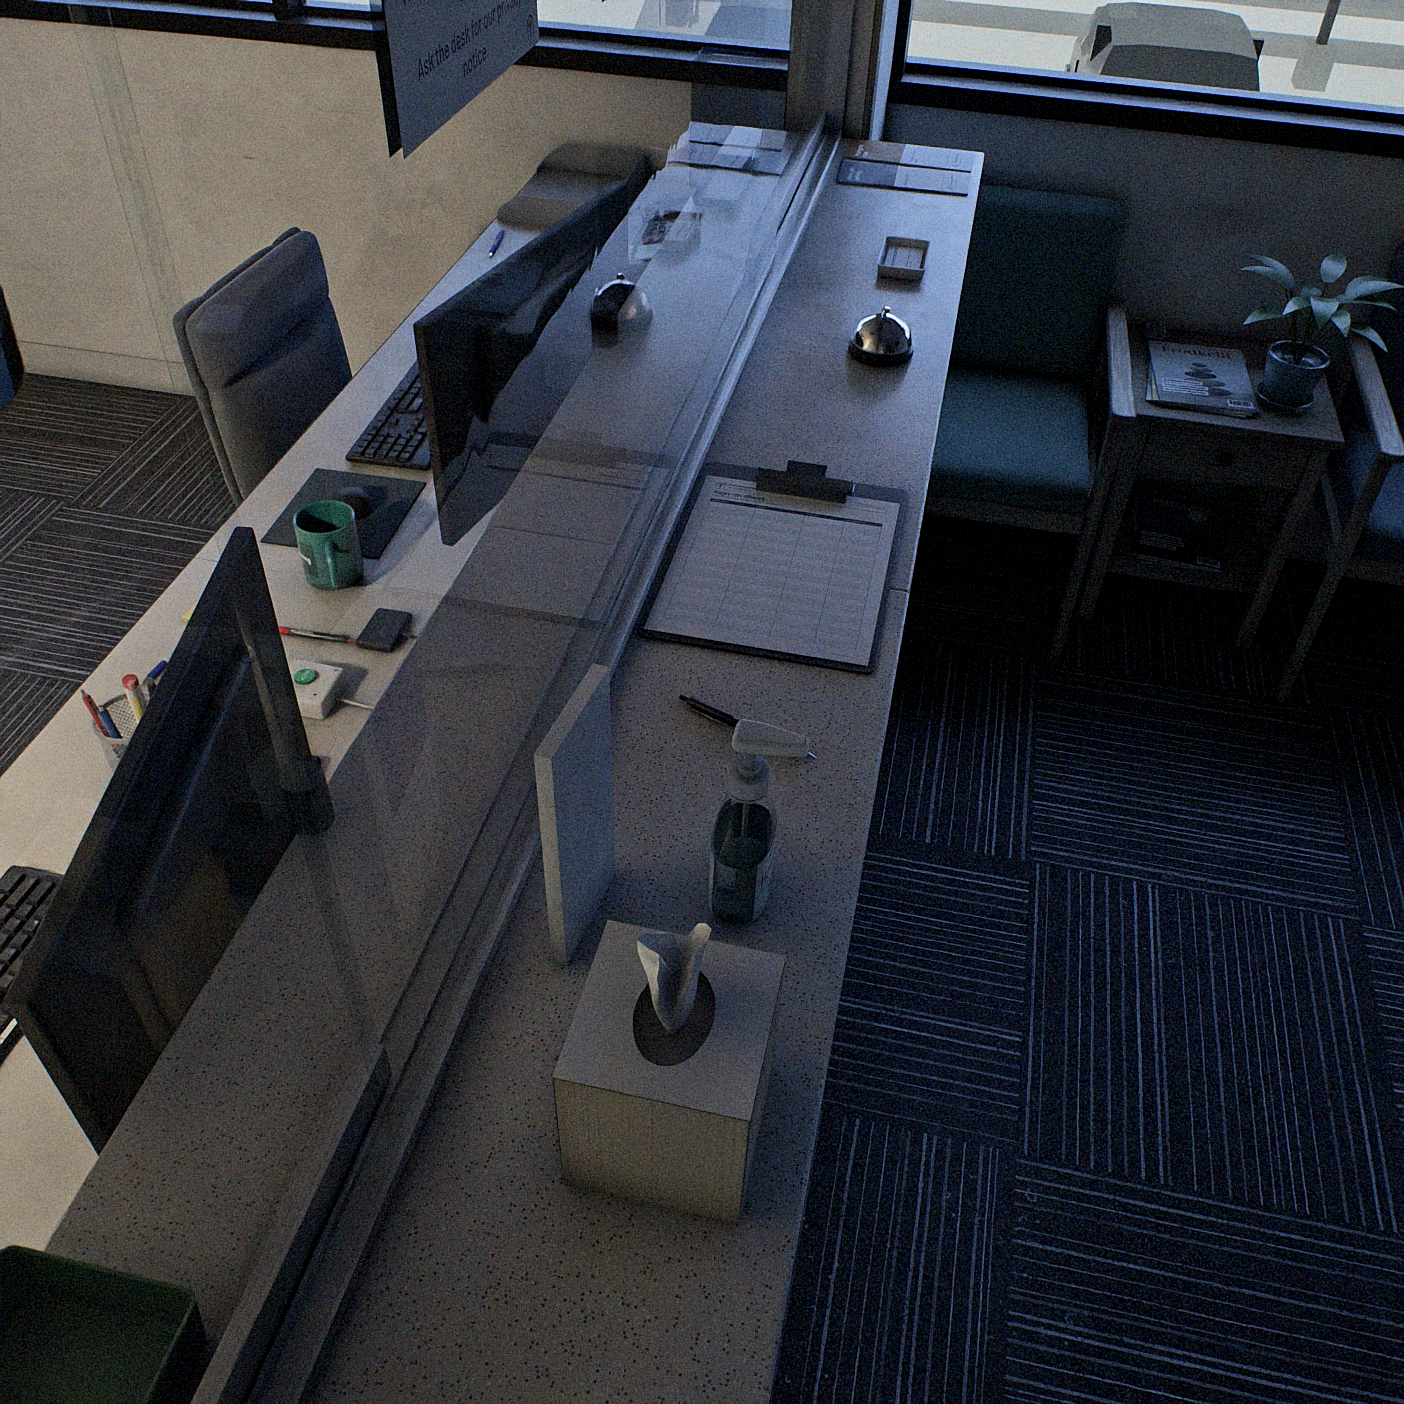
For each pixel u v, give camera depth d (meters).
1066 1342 1.766
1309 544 3.138
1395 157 2.521
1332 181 2.587
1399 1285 1.835
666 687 1.156
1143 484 3.136
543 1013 0.899
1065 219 2.660
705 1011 0.775
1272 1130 2.014
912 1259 1.847
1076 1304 1.805
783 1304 0.755
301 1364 0.716
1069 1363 1.745
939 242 1.914
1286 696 2.758
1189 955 2.264
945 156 2.176
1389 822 2.516
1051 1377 1.731
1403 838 2.485
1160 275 2.792
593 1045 0.736
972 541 3.187
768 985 0.770
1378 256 2.663
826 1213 1.895
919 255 1.852
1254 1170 1.963
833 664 1.182
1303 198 2.621
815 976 0.928
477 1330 0.738
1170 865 2.418
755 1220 0.792
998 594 3.029
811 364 1.617
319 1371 0.719
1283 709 2.755
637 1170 0.772
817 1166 1.950
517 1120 0.837
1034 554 3.153
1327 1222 1.903
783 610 1.238
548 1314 0.746
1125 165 2.657
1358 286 2.462
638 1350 0.733
